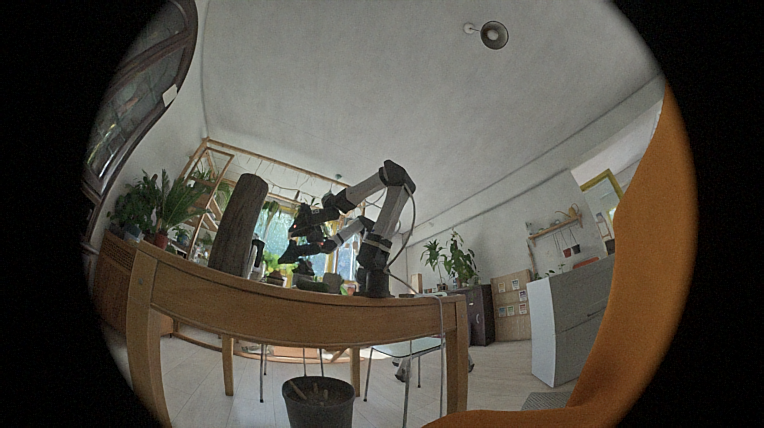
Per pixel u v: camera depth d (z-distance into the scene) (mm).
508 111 1482
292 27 770
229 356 522
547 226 1819
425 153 2170
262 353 662
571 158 1524
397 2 687
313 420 313
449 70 1204
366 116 1693
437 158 2240
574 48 559
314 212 639
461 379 385
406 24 858
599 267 627
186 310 142
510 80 1159
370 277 445
